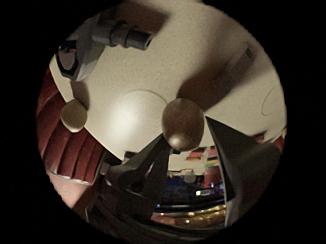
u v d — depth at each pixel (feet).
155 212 8.207
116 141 0.641
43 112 0.472
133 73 0.228
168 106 0.237
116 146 0.741
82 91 0.279
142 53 0.180
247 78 0.167
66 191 0.769
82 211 0.883
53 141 0.697
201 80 0.222
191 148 0.216
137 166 0.177
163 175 0.234
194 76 0.217
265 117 0.255
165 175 0.241
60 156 0.820
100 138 0.666
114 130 0.504
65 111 0.227
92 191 1.831
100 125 0.484
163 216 7.720
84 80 0.236
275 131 0.320
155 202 0.173
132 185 6.095
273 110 0.199
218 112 0.305
